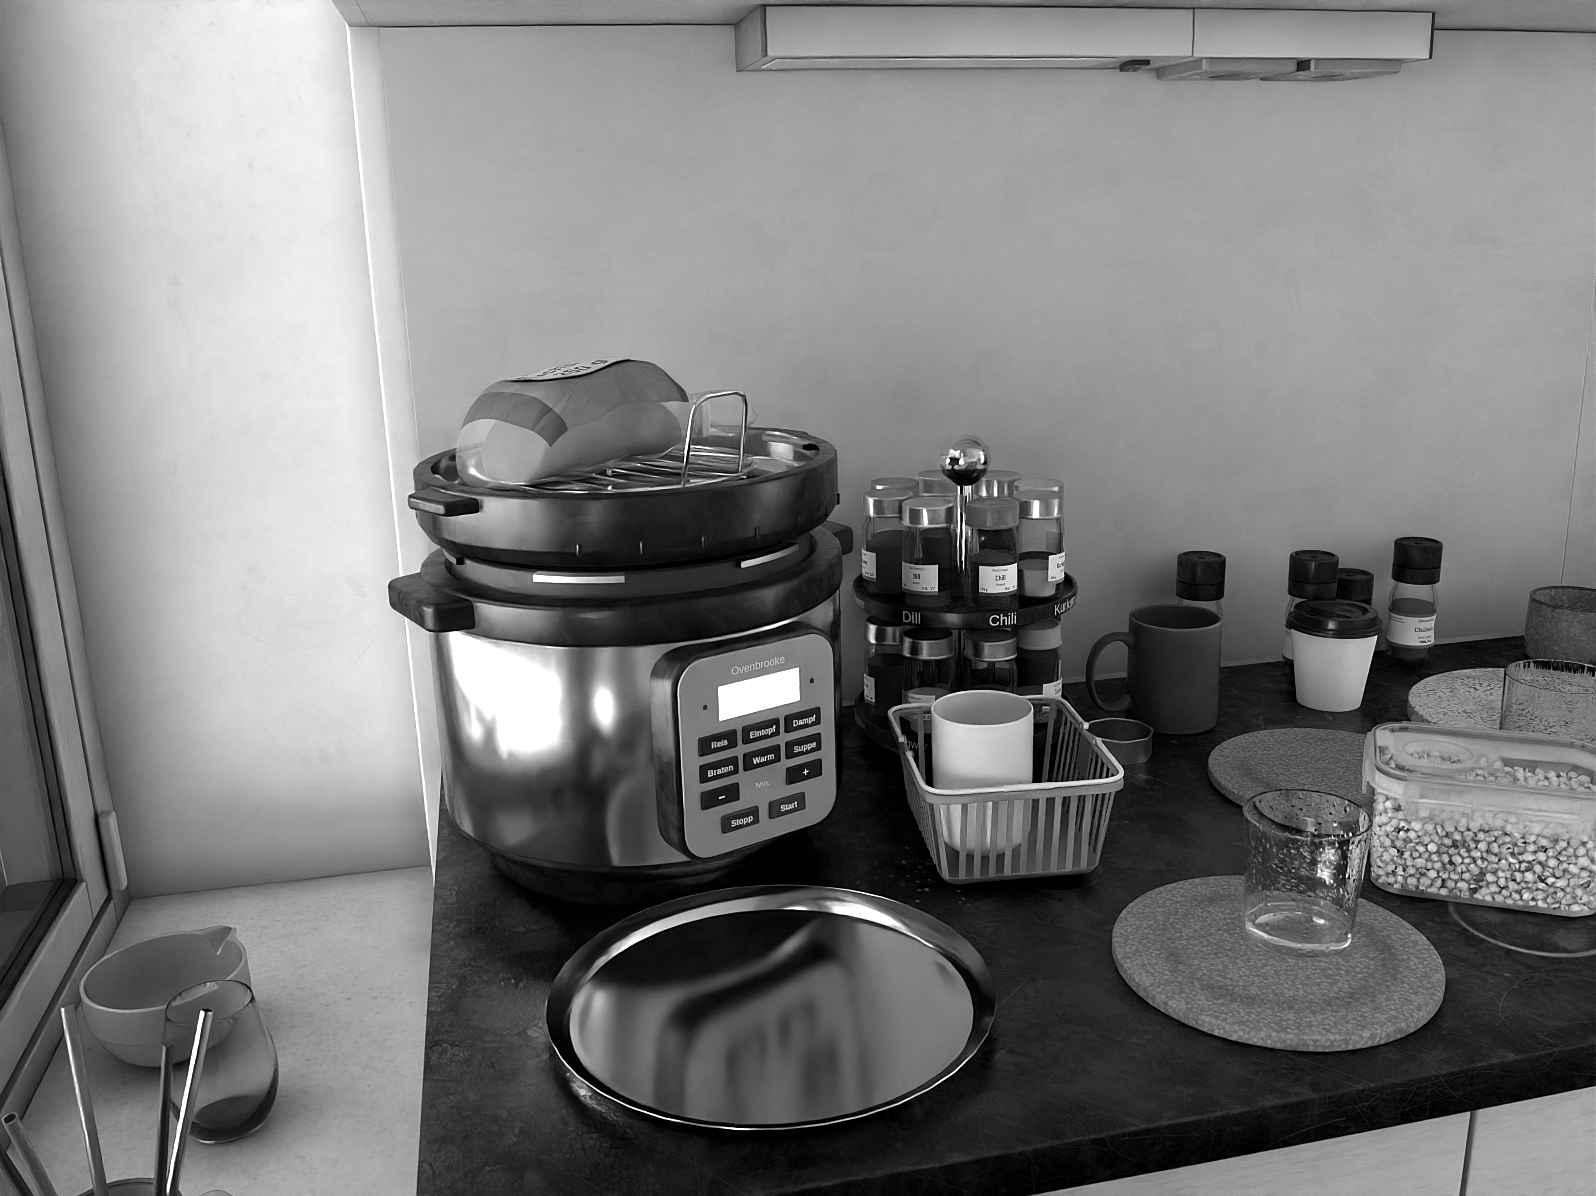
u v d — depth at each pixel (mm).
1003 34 1085
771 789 900
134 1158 1023
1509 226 1347
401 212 1128
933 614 1115
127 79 1240
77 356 1289
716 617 866
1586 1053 761
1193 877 966
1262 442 1348
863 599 1166
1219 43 1124
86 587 1343
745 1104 731
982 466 1157
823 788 925
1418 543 1365
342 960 1298
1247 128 1264
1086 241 1259
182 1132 839
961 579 1194
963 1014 807
